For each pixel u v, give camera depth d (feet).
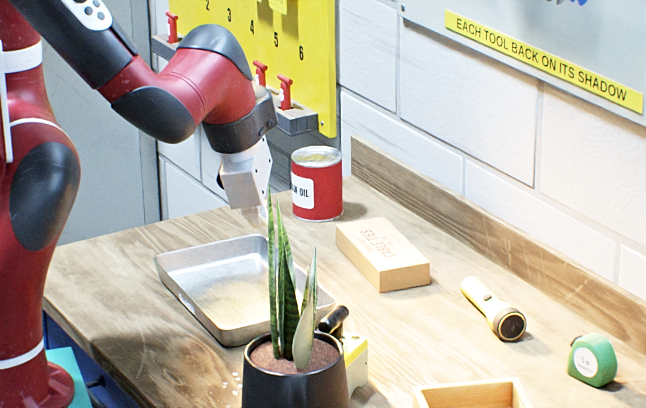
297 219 9.905
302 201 9.834
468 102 9.298
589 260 8.648
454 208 9.546
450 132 9.523
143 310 8.864
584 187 8.552
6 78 7.769
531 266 9.001
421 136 9.810
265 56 11.153
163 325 8.703
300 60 10.739
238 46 7.567
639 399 7.925
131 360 8.365
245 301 8.909
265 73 10.985
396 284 9.012
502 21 8.792
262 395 7.342
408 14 9.575
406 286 9.039
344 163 10.681
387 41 9.912
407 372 8.203
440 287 9.048
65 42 7.107
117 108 7.253
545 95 8.671
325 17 10.336
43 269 7.456
